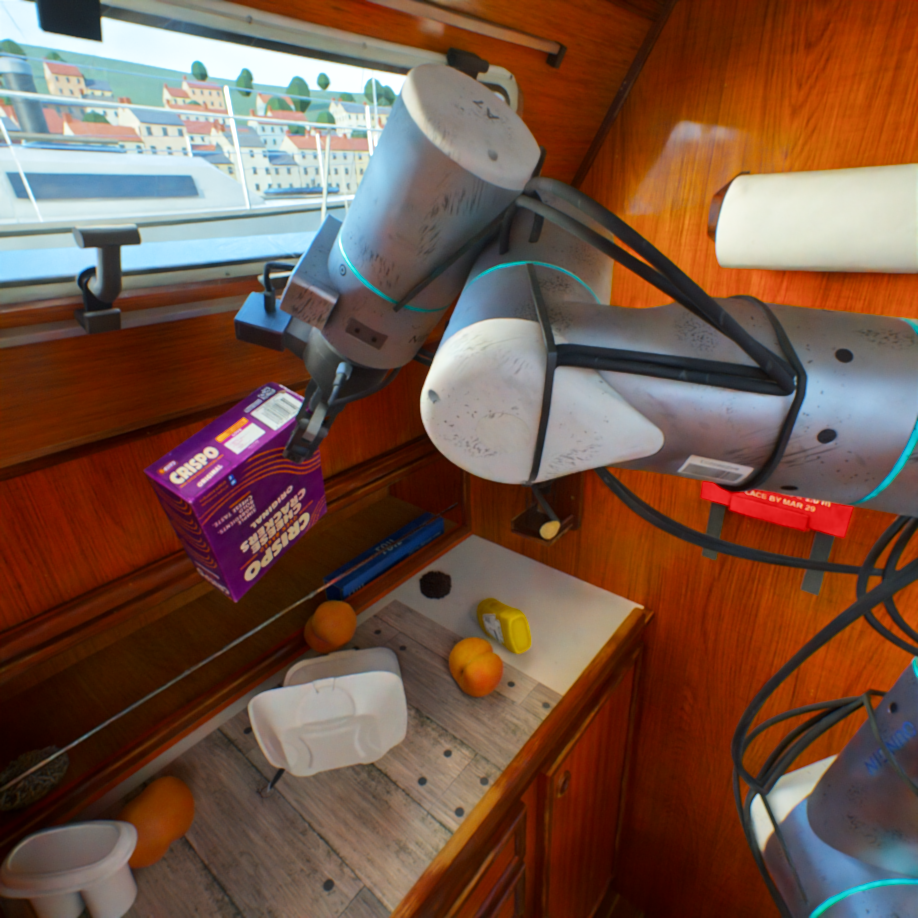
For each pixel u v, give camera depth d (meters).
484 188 0.333
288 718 0.643
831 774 0.488
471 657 0.890
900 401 0.267
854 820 0.460
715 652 1.029
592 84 0.758
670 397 0.283
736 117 0.738
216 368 0.636
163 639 1.043
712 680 1.054
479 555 1.268
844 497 0.301
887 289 0.699
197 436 0.554
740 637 0.986
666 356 0.262
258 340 0.484
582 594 1.133
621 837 1.378
